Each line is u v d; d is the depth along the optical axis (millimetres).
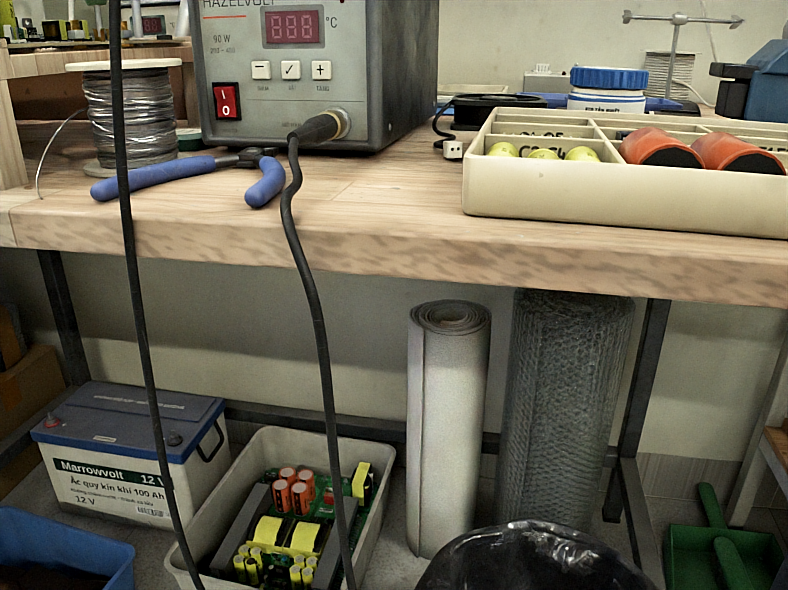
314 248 232
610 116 397
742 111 468
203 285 1107
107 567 867
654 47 792
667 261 206
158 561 956
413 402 859
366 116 345
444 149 357
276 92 352
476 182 234
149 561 955
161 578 924
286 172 322
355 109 345
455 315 858
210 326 1144
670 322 953
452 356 796
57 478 1009
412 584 925
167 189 287
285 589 841
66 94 563
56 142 437
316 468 1078
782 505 1053
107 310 1182
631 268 210
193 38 347
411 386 853
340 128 335
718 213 218
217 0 337
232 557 847
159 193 279
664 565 943
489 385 1072
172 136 331
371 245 227
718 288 206
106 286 1157
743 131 357
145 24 698
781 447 855
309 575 816
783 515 1044
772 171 219
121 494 994
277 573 855
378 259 229
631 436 960
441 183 298
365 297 1048
